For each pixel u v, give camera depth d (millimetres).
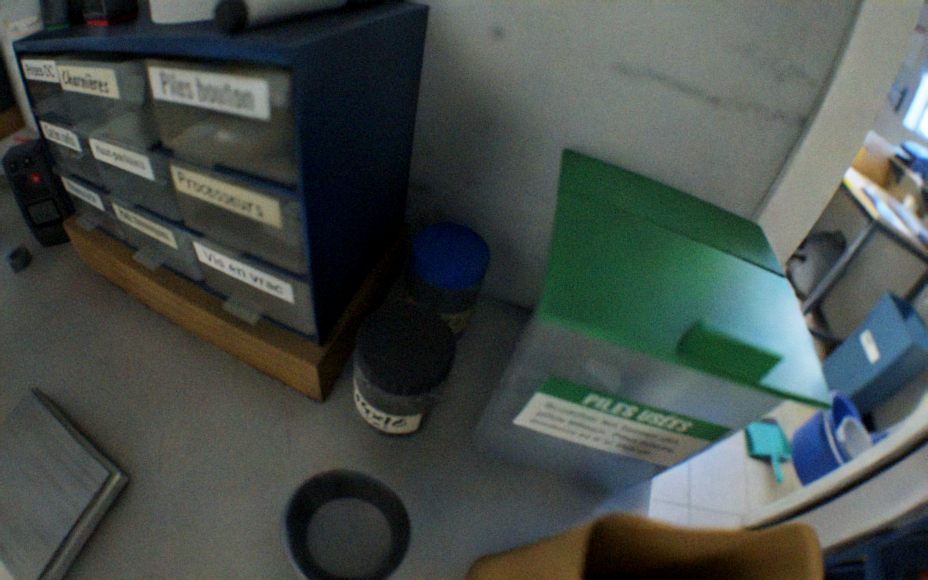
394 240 340
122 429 230
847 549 497
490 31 234
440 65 261
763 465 1006
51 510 152
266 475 231
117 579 150
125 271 291
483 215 328
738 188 224
